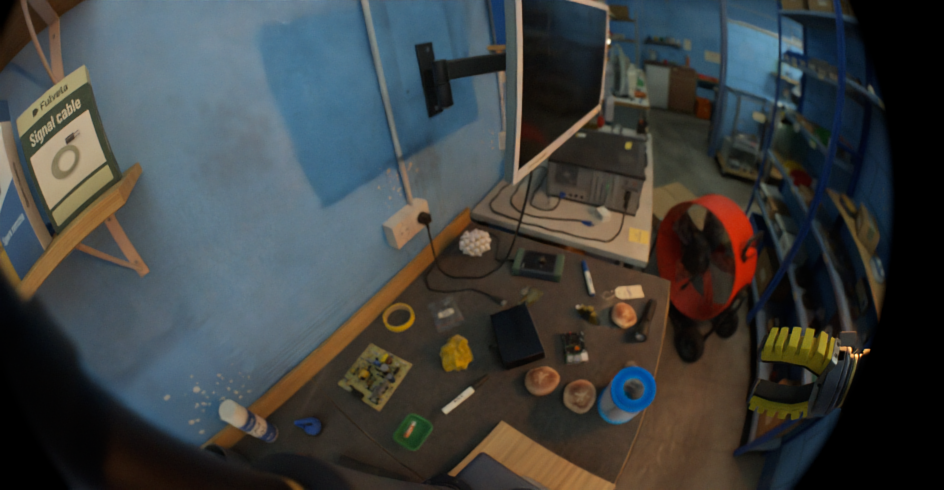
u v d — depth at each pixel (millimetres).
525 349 577
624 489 572
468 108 990
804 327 342
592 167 930
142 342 306
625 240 829
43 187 90
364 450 463
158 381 323
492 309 757
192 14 295
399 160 757
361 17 568
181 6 272
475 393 559
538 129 449
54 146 100
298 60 489
